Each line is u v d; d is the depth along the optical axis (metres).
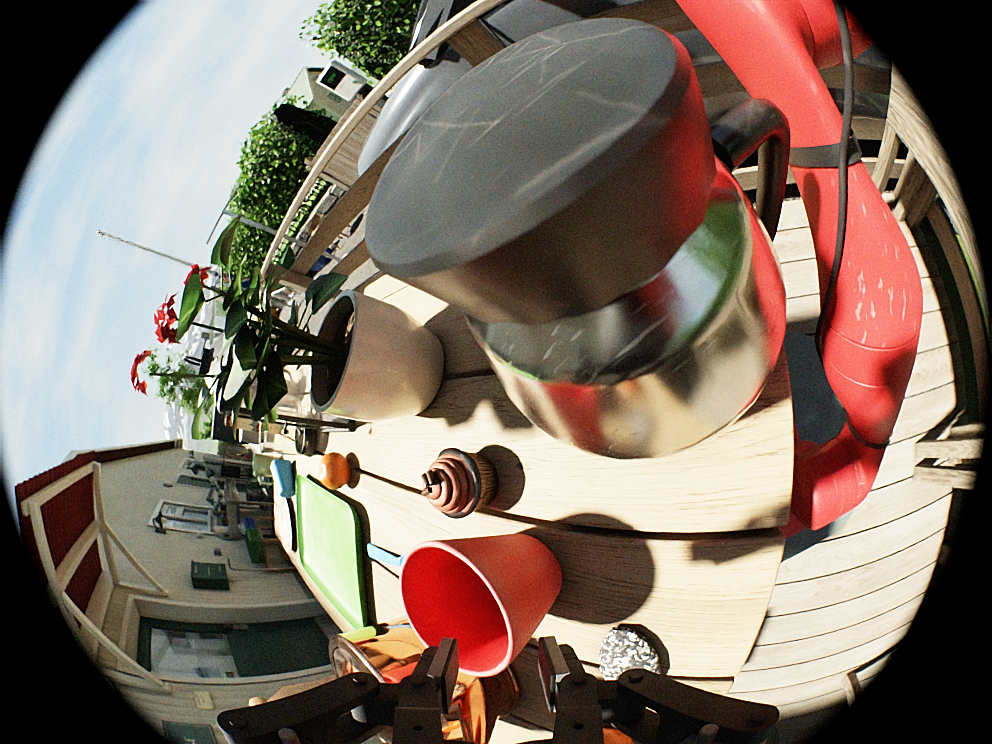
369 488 0.387
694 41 0.281
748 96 0.365
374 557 0.337
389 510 0.346
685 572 0.134
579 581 0.180
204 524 2.423
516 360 0.066
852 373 0.080
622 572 0.163
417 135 0.054
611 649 0.129
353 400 0.248
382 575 0.330
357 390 0.244
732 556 0.117
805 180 0.066
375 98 0.430
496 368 0.081
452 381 0.322
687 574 0.133
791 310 0.554
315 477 0.541
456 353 0.328
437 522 0.288
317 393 0.293
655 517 0.163
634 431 0.066
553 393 0.065
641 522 0.168
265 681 0.598
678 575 0.136
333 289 0.234
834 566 0.241
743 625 0.086
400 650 0.162
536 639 0.180
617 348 0.050
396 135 0.765
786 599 0.318
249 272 5.374
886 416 0.058
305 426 0.482
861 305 0.061
